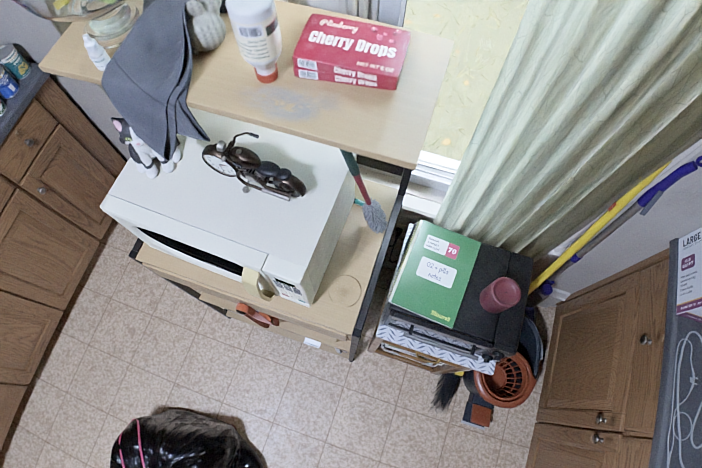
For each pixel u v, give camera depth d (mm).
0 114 1251
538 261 1520
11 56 1226
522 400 1512
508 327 956
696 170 819
